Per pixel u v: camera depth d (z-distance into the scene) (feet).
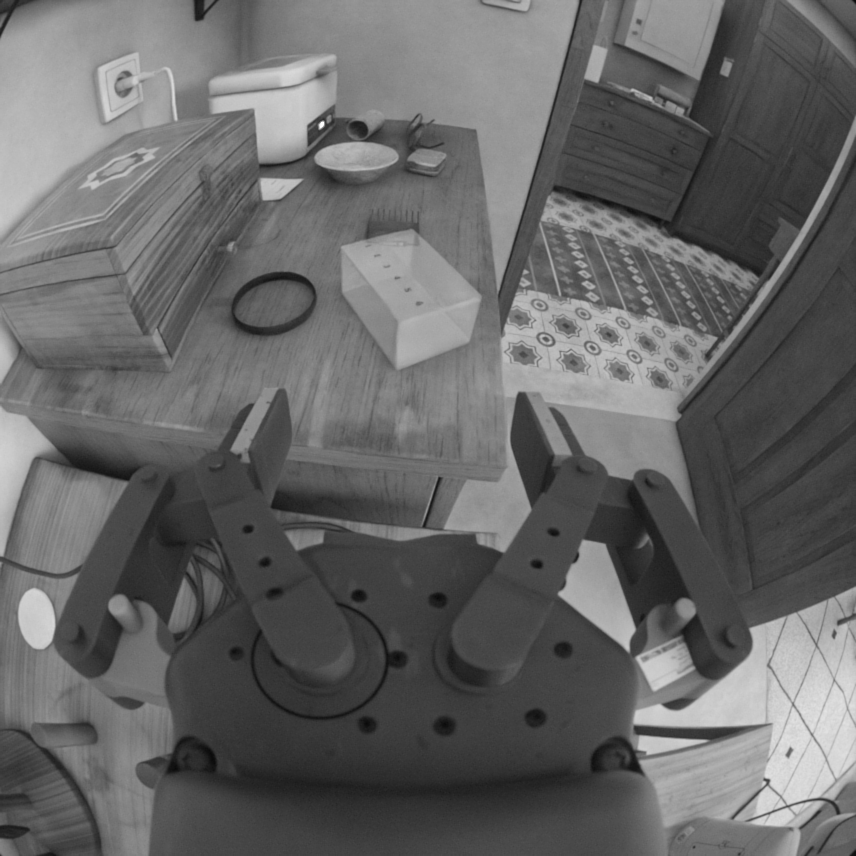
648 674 0.198
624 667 0.187
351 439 0.824
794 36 2.153
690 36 3.882
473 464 0.832
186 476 0.322
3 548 0.771
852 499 1.819
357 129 1.714
